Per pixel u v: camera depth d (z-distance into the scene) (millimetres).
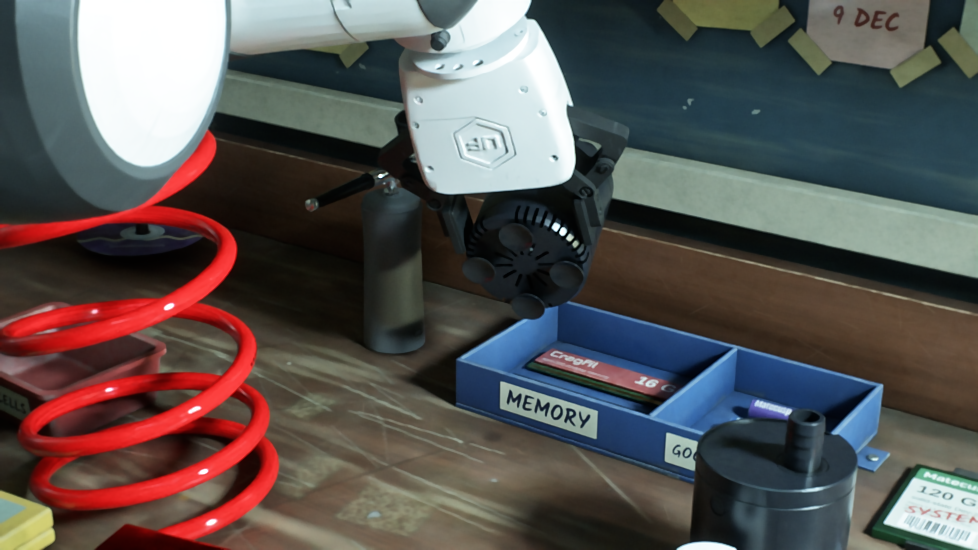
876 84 1002
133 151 340
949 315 1001
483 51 855
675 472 951
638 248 1131
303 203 1327
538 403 1000
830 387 1019
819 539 747
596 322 1119
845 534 763
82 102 318
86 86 320
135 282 1263
